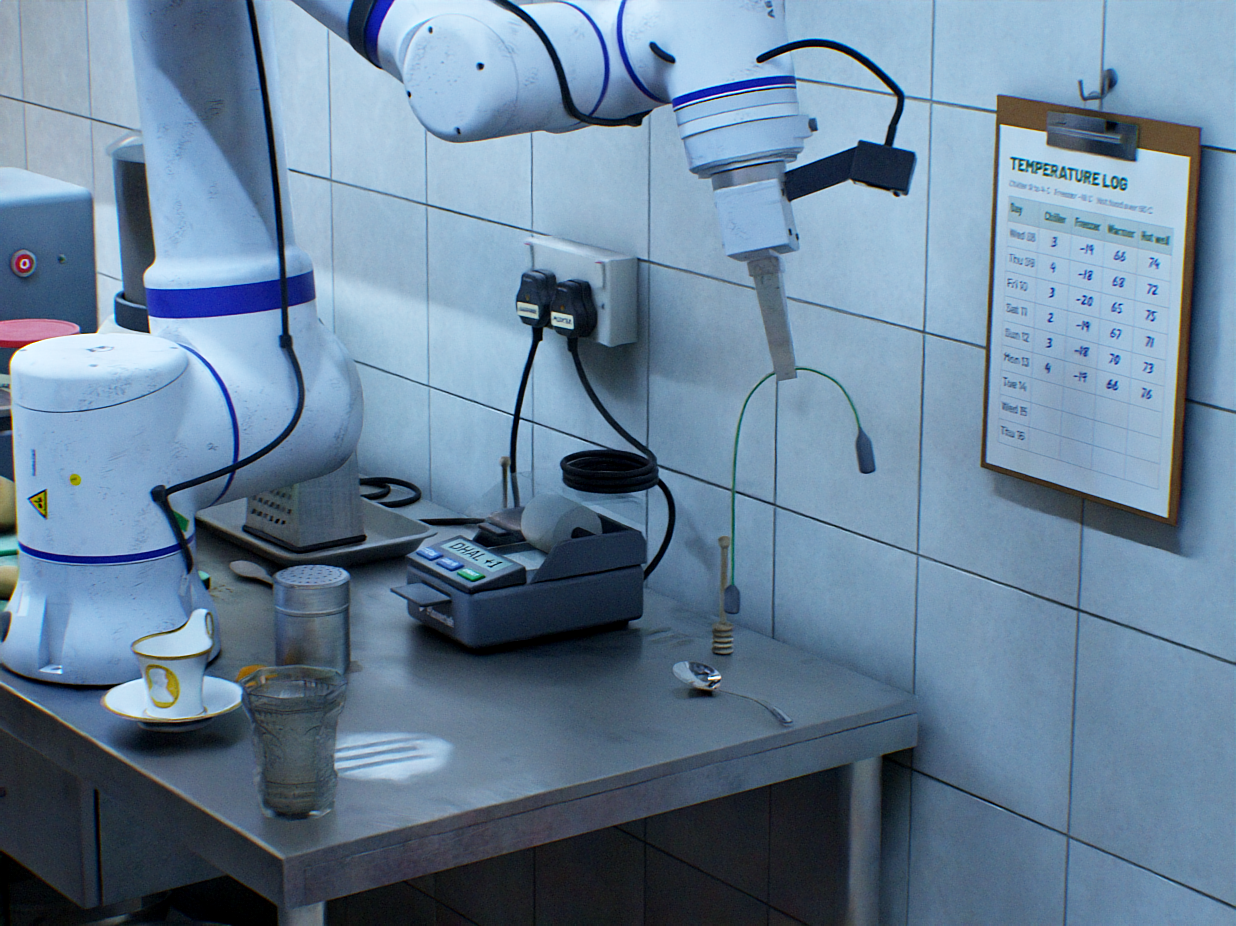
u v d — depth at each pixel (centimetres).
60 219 355.4
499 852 240.3
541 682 268.1
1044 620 252.8
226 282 273.7
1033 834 257.9
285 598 265.3
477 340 318.3
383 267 331.8
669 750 251.1
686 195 284.9
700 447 288.8
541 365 309.1
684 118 236.8
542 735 254.6
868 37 260.3
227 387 272.7
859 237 265.2
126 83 375.9
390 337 332.8
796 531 278.6
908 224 259.6
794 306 274.0
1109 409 240.2
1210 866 241.1
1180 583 239.3
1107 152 236.3
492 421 318.2
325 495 307.2
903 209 259.9
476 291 317.1
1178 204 231.1
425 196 322.6
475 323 318.2
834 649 276.5
